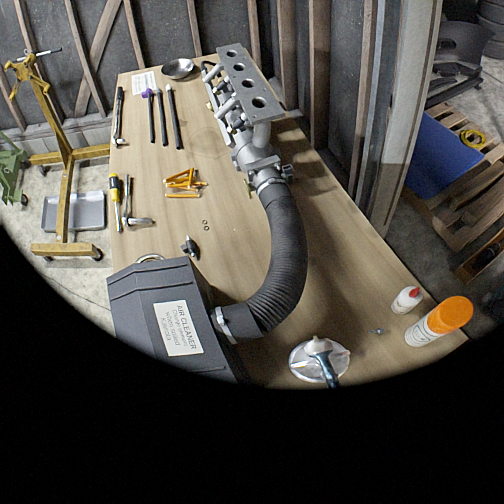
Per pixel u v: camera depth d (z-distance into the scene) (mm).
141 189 750
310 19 1398
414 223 1451
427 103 2342
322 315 445
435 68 2833
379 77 880
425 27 853
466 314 269
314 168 855
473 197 1383
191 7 1923
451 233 1243
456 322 261
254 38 2189
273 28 2229
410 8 800
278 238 547
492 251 1084
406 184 1571
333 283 521
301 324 426
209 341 285
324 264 569
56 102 1771
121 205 683
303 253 512
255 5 2102
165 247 587
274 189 679
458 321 261
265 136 784
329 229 661
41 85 1350
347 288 505
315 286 516
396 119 956
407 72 890
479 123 2151
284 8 1757
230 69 918
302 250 513
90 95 1896
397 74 892
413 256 1253
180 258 434
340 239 632
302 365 245
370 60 1036
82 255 1029
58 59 1701
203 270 542
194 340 281
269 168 748
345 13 1286
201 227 658
